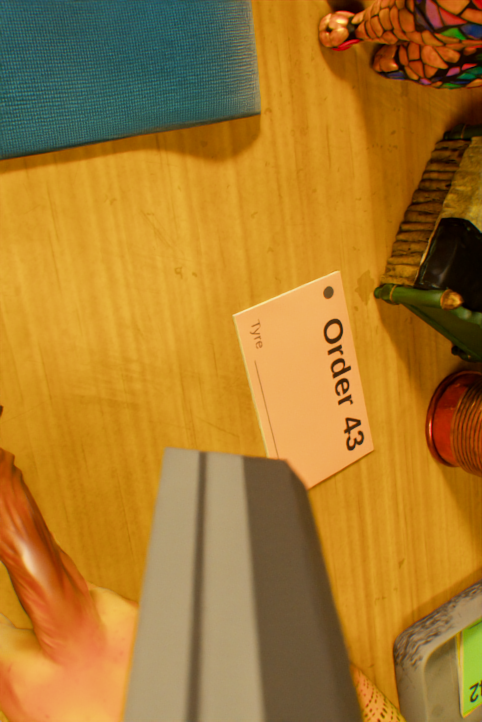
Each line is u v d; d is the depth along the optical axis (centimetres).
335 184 35.4
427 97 37.8
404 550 42.4
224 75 29.3
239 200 32.5
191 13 28.1
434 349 41.1
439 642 41.6
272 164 33.2
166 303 31.3
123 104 28.2
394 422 40.3
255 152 32.6
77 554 30.9
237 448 34.6
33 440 29.0
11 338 27.9
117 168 29.2
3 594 29.3
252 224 33.1
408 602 43.4
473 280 35.7
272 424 35.3
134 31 27.7
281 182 33.6
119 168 29.2
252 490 5.8
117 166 29.1
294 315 35.0
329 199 35.3
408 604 43.4
